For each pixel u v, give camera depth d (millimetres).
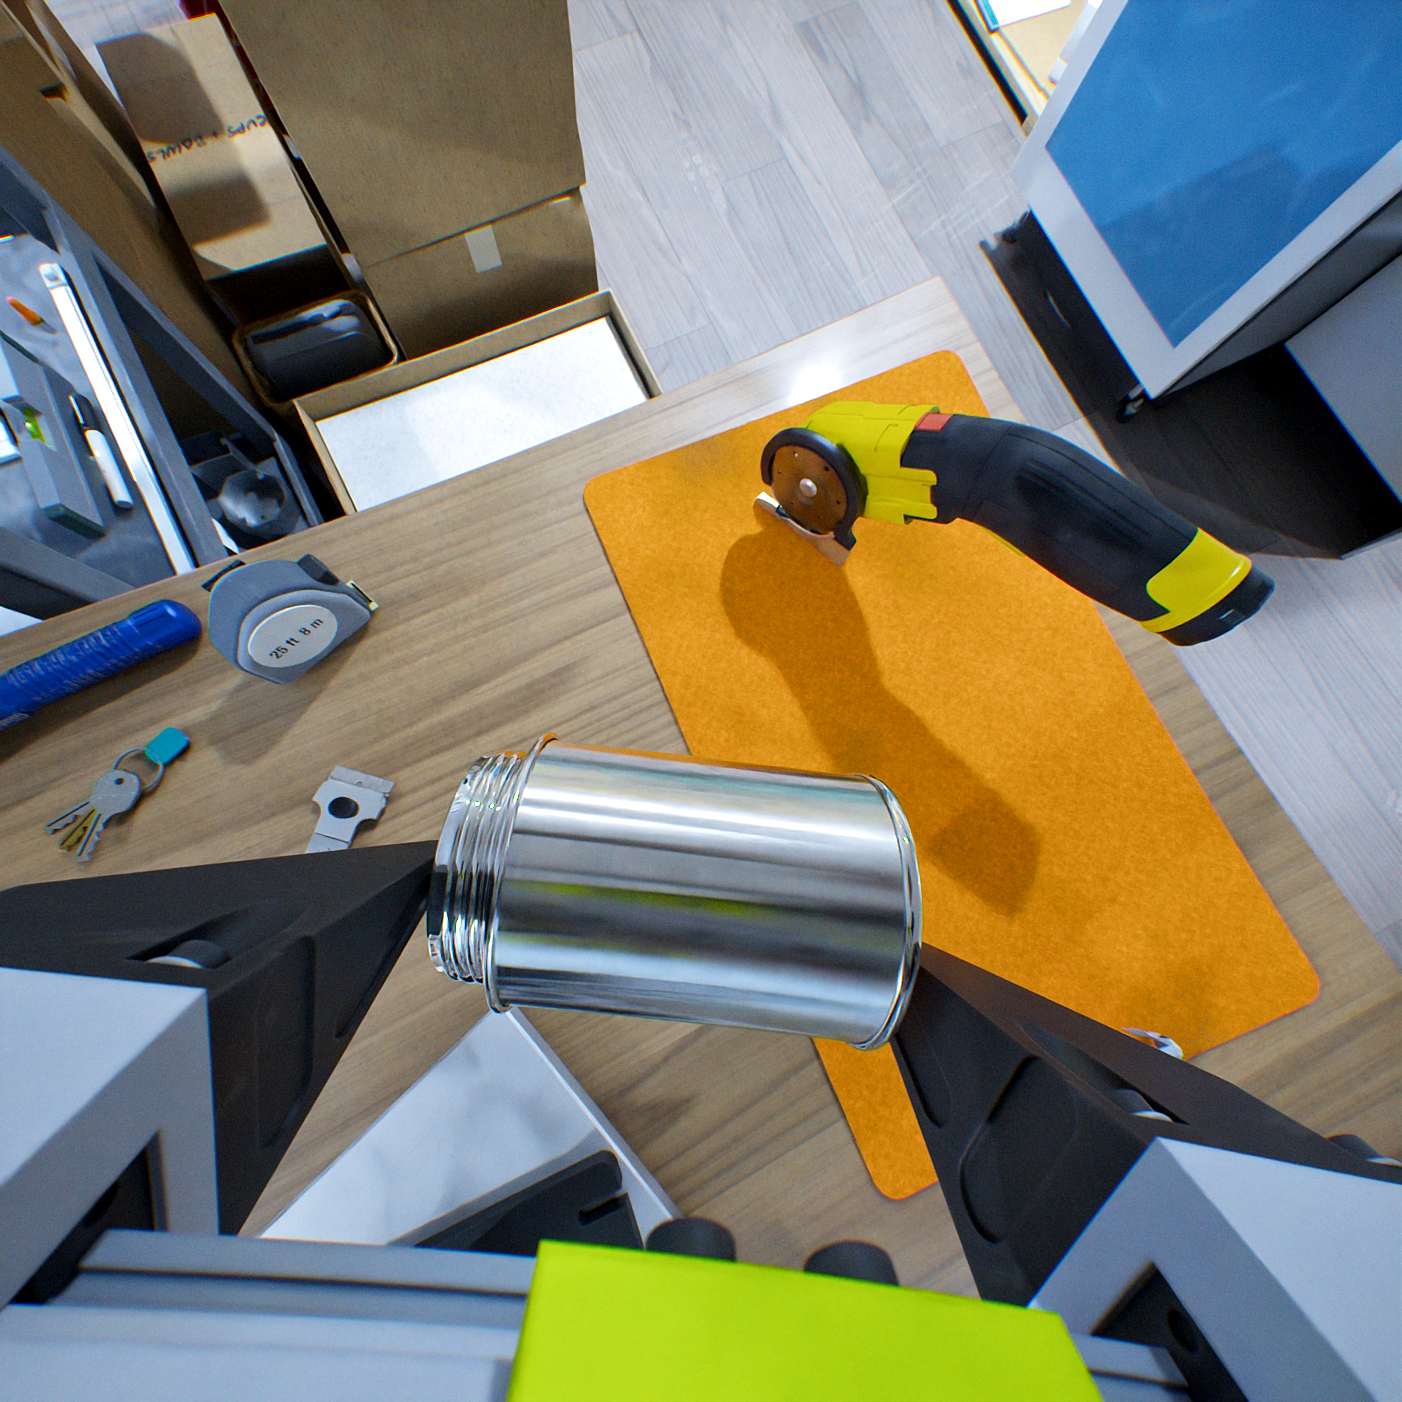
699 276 1299
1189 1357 52
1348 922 359
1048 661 376
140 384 642
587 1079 322
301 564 313
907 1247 317
